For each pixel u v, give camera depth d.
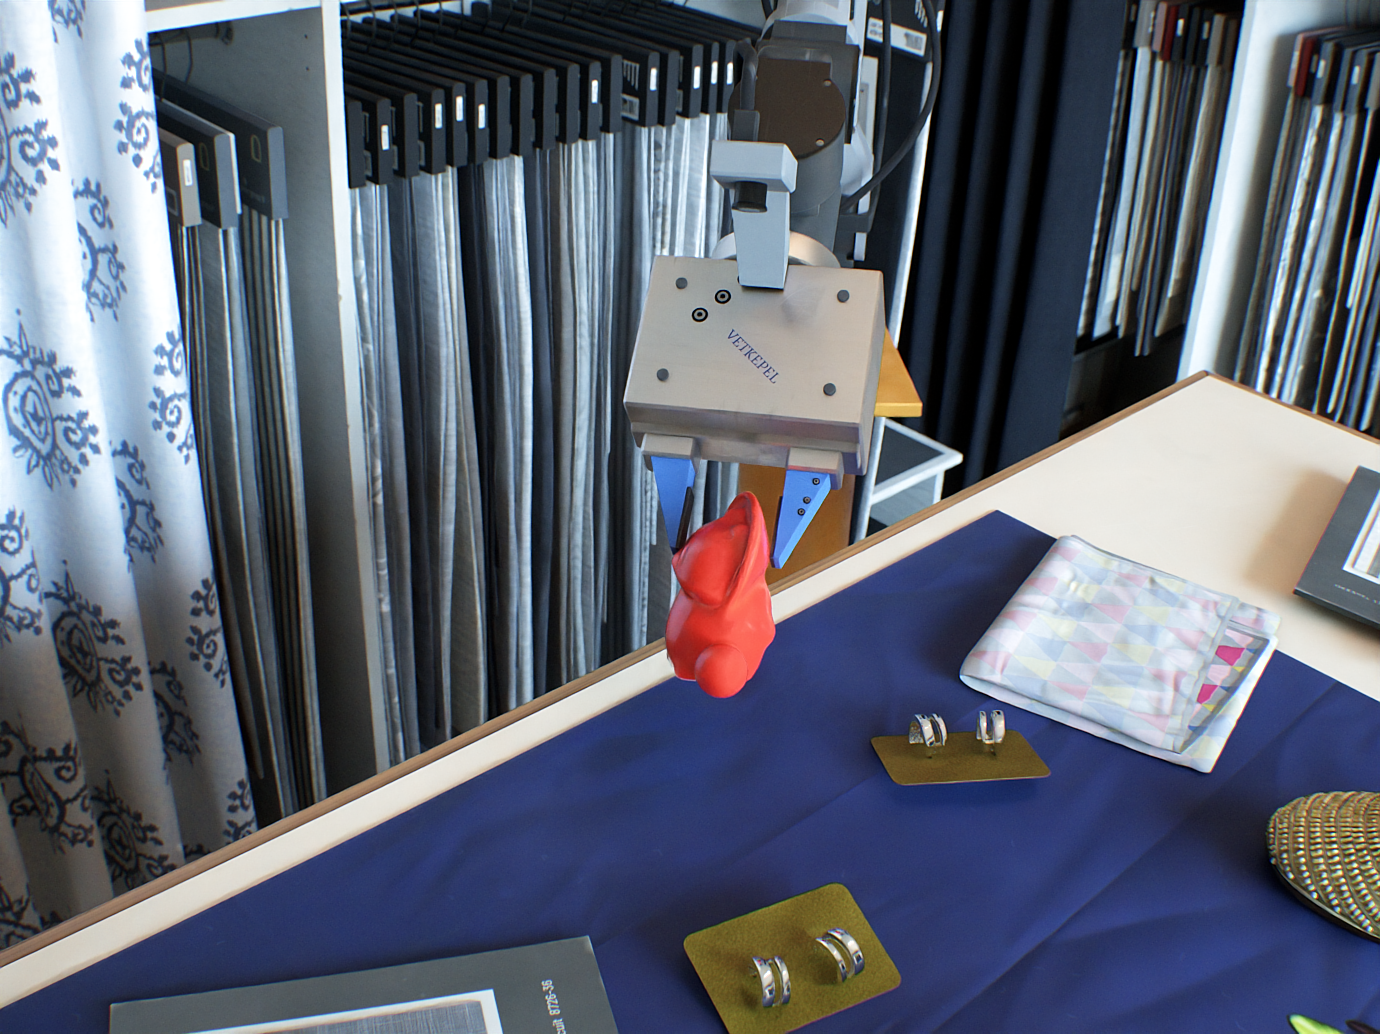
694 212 1.884
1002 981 0.601
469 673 1.937
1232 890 0.650
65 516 1.299
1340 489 1.001
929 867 0.661
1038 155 2.344
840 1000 0.588
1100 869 0.662
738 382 0.711
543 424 1.833
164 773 1.418
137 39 1.127
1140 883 0.654
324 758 1.924
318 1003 0.571
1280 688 0.789
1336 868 0.622
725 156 0.659
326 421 1.610
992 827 0.686
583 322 1.811
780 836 0.677
